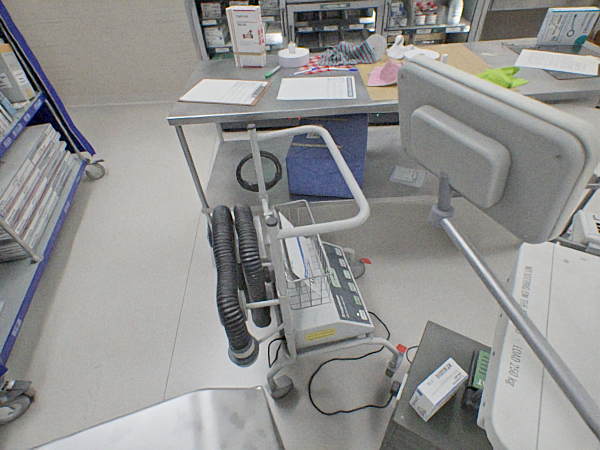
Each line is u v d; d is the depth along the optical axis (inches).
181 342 58.36
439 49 60.62
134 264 72.09
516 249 69.34
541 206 15.33
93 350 58.17
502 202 17.59
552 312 25.40
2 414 48.21
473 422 32.16
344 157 53.89
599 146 12.62
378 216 78.83
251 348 33.63
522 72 51.09
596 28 110.98
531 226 16.57
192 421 14.69
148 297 65.64
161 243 76.26
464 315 59.15
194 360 55.88
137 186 92.95
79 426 49.53
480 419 23.49
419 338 56.52
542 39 58.60
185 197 88.15
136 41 118.70
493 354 26.31
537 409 20.74
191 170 52.92
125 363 56.15
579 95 46.07
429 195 58.02
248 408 16.61
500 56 56.52
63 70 126.25
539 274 27.96
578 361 22.69
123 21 114.32
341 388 51.39
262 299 38.78
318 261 44.31
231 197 60.39
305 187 58.21
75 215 85.23
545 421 20.25
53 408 51.57
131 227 80.76
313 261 48.52
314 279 39.74
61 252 75.92
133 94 132.15
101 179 96.43
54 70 126.31
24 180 67.90
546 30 57.59
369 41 56.63
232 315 30.59
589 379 21.83
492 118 15.27
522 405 20.94
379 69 53.52
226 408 15.81
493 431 20.29
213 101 49.07
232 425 15.39
